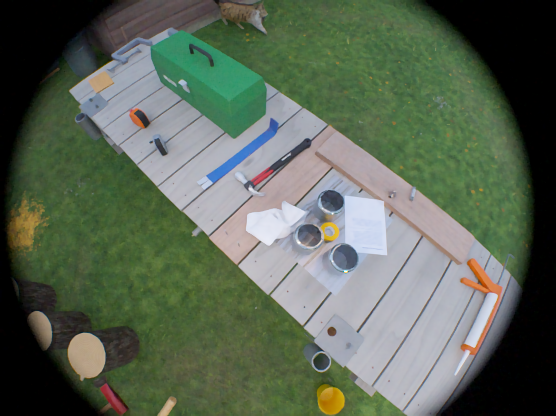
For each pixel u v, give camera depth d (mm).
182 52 836
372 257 769
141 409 1188
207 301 1439
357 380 772
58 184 1685
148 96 994
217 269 1512
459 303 719
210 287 1470
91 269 1470
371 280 742
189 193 827
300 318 694
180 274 1491
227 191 835
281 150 907
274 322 1407
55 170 1729
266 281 729
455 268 763
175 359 1309
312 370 1318
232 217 801
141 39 1119
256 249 764
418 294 729
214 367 1305
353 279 741
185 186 836
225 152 894
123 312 1387
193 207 808
